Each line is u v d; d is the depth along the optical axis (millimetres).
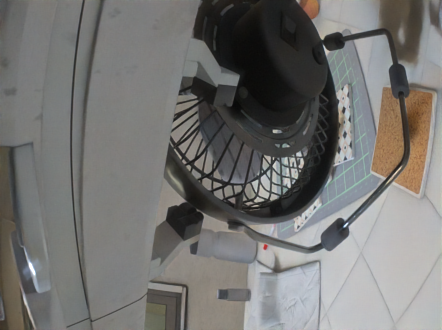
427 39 205
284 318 505
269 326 511
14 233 91
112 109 80
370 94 332
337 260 375
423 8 200
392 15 268
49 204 75
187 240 159
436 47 190
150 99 90
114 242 102
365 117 339
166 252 151
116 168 90
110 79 75
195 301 1663
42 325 71
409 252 228
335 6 427
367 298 286
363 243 319
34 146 62
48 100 63
